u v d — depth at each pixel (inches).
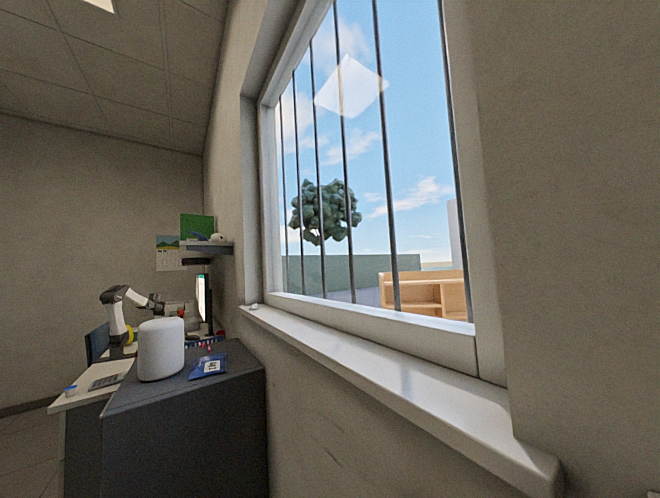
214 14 54.73
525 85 7.34
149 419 23.61
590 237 6.20
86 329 89.81
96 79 70.74
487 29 8.23
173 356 29.82
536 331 7.16
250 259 42.01
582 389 6.35
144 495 22.88
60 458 32.11
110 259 95.65
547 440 6.97
